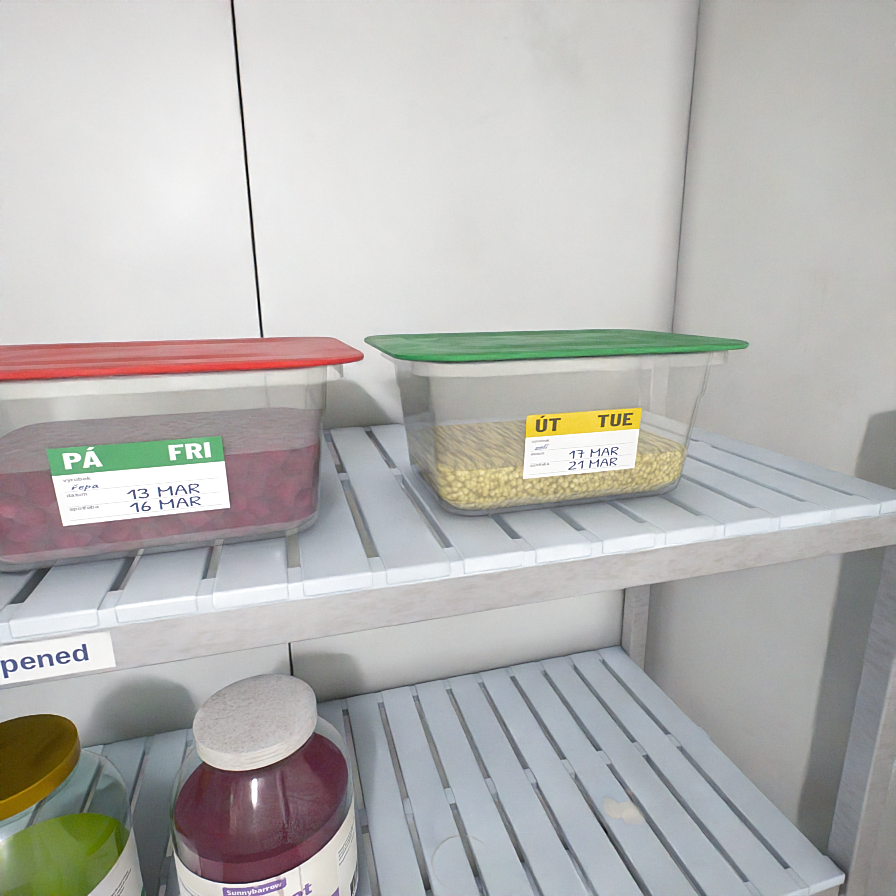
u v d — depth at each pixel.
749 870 0.628
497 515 0.487
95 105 0.653
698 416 0.882
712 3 0.791
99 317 0.703
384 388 0.821
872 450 0.624
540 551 0.417
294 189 0.729
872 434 0.622
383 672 0.930
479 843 0.661
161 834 0.674
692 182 0.855
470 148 0.776
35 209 0.660
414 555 0.408
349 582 0.381
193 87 0.674
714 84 0.799
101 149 0.664
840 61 0.624
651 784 0.738
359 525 0.860
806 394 0.697
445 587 0.407
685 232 0.878
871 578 0.636
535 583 0.427
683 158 0.864
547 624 0.998
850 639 0.667
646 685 0.923
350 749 0.947
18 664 0.339
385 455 0.685
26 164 0.648
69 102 0.646
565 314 0.871
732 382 0.810
